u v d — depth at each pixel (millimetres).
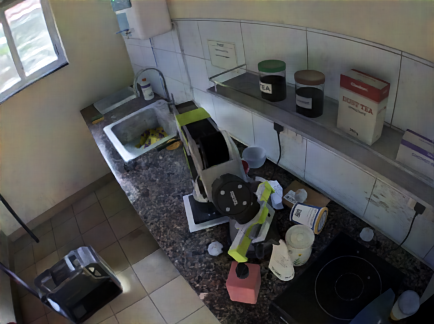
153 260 1833
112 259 1878
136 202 1103
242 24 864
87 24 1790
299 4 631
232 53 1007
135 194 1143
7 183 1902
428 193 404
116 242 2007
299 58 747
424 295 661
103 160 2494
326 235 820
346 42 575
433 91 425
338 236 737
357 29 531
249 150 1170
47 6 1564
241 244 450
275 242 513
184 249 884
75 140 2215
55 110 1969
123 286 1679
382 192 709
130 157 1370
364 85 486
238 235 469
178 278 1690
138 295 1613
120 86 2262
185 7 1097
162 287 1648
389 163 493
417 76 447
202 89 1375
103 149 1495
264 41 828
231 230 811
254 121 1136
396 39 452
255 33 840
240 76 969
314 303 593
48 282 1728
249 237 464
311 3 597
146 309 1523
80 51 1874
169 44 1414
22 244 2088
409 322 607
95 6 1747
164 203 1073
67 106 2027
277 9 708
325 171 908
